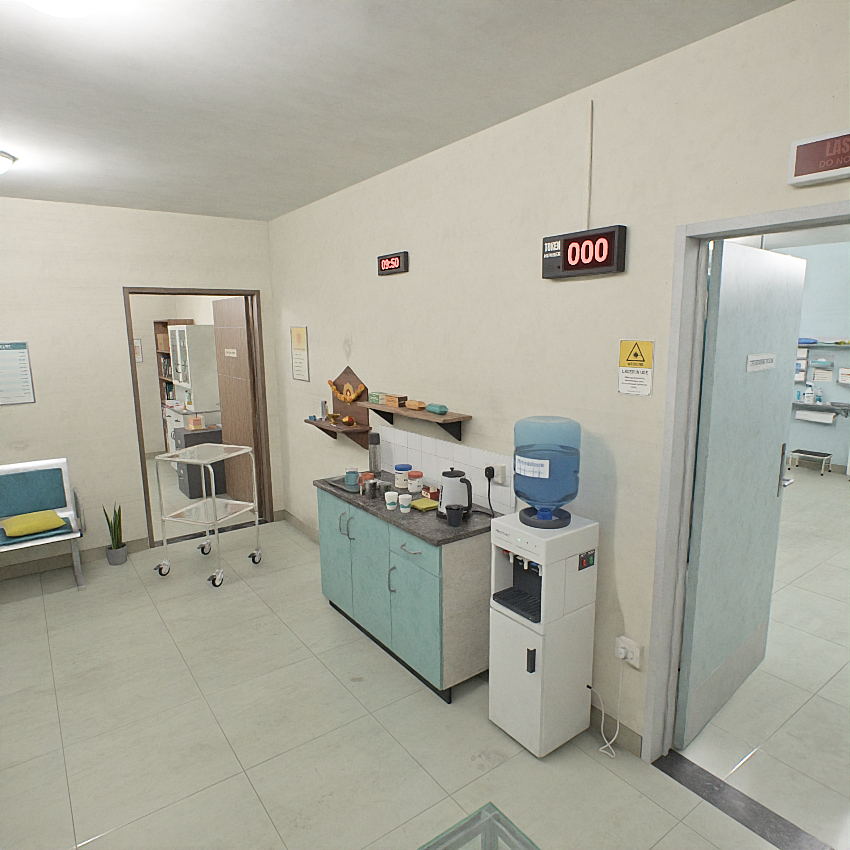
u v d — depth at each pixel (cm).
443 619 261.9
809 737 245.5
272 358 510.9
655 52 192.4
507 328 271.0
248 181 356.2
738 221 180.5
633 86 204.8
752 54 172.0
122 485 452.5
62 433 423.3
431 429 330.6
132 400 448.3
